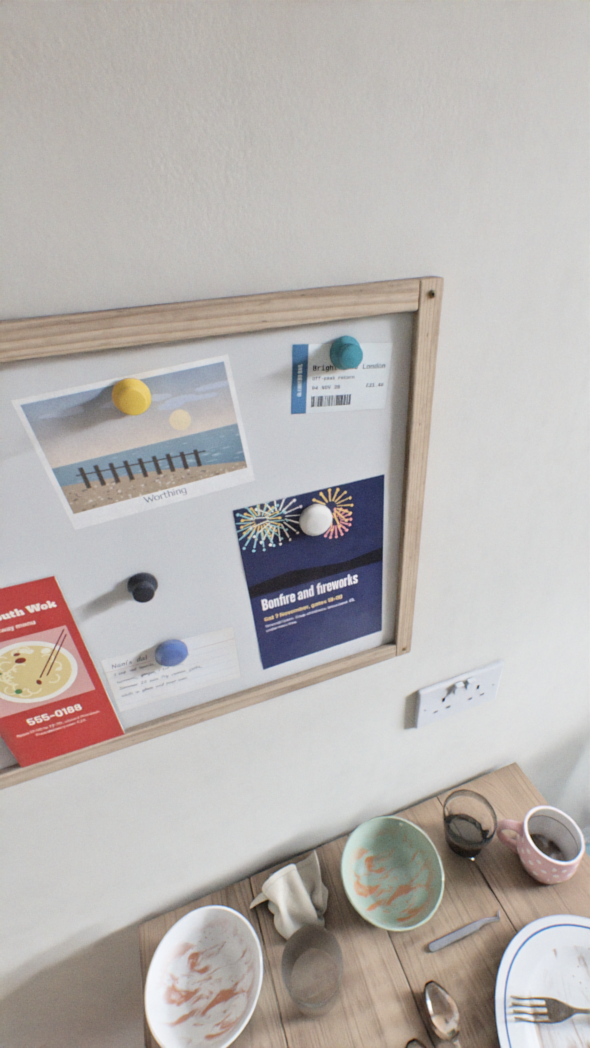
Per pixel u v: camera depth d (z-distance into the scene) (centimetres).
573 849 74.6
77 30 24.9
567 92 34.7
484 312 41.5
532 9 31.4
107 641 44.1
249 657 51.7
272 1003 64.6
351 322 36.8
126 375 33.2
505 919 70.9
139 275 31.4
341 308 35.2
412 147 33.1
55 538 37.4
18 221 28.0
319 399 39.1
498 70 32.5
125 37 25.7
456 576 58.5
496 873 75.8
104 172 28.2
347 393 39.7
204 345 33.9
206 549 42.7
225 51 27.3
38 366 31.1
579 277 43.0
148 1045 61.9
